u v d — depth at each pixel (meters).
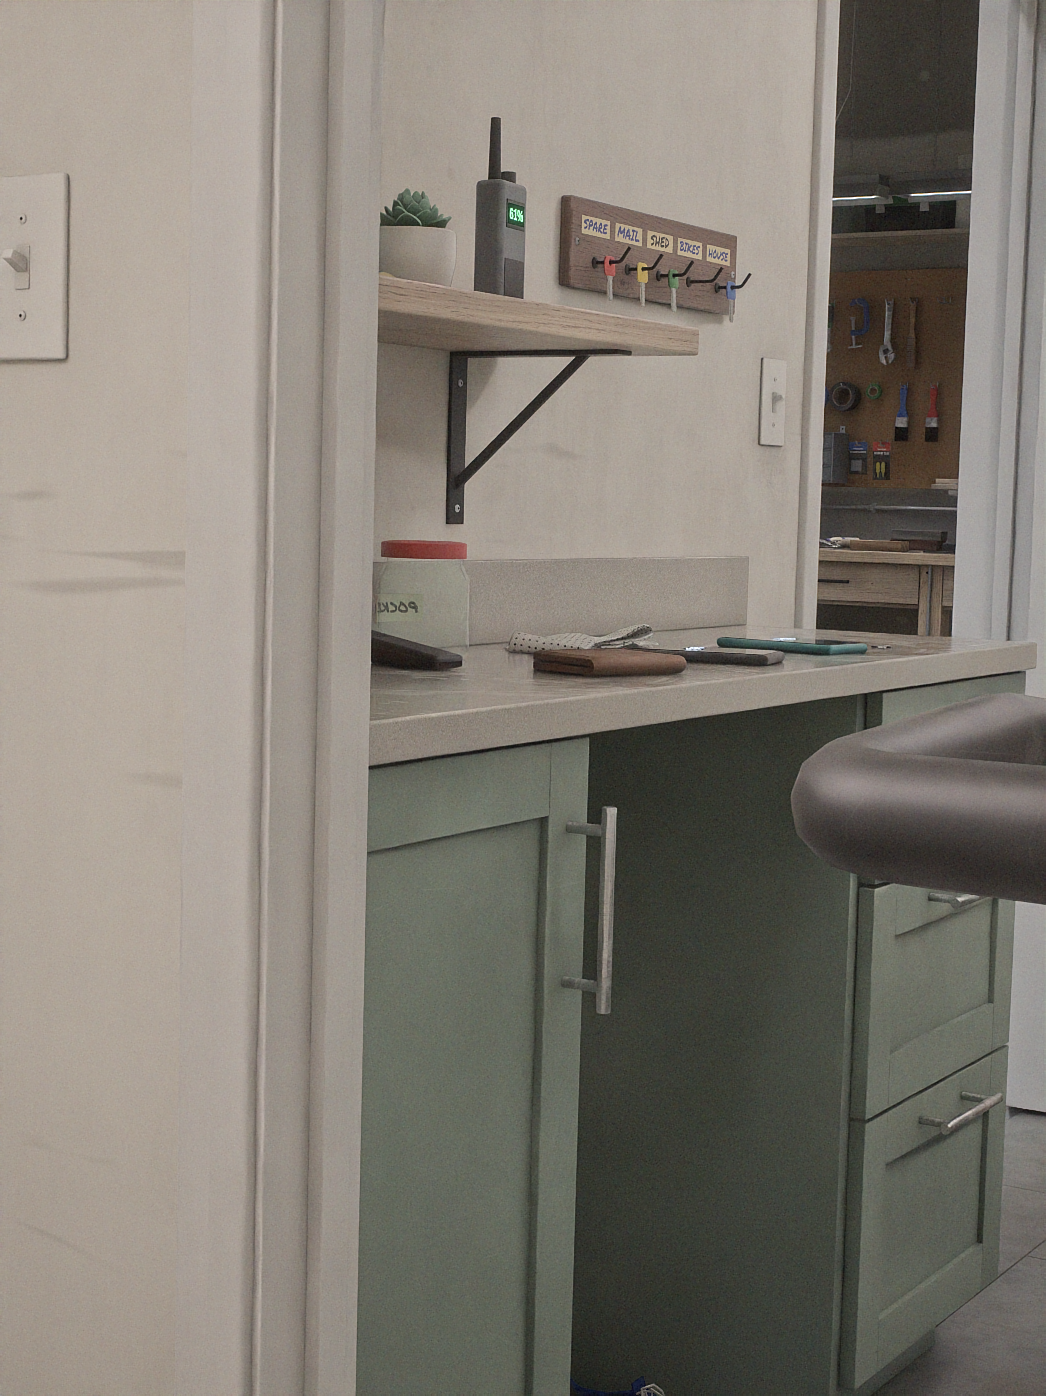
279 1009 1.343
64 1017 1.422
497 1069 1.758
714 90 2.767
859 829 0.268
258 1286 1.348
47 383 1.396
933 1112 2.544
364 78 1.330
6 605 1.427
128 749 1.378
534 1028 1.801
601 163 2.551
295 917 1.350
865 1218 2.396
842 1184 2.387
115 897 1.391
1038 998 3.880
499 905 1.743
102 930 1.399
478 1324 1.761
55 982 1.424
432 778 1.638
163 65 1.329
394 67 2.205
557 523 2.525
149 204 1.342
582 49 2.499
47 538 1.404
